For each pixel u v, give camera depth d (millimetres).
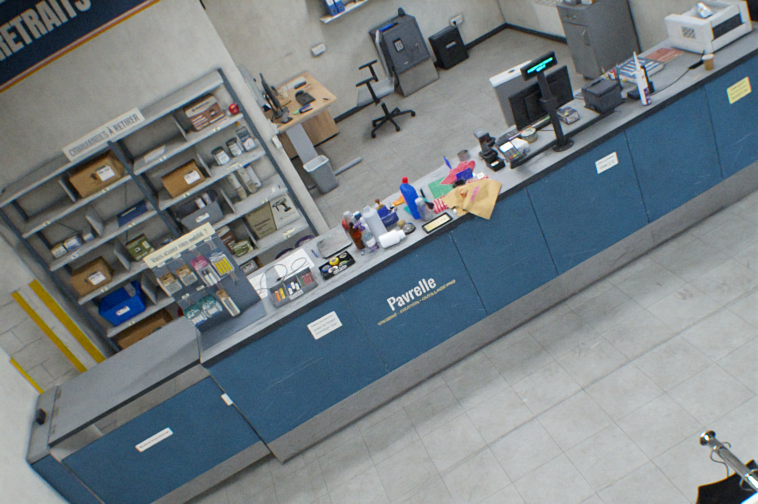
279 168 5437
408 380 4330
